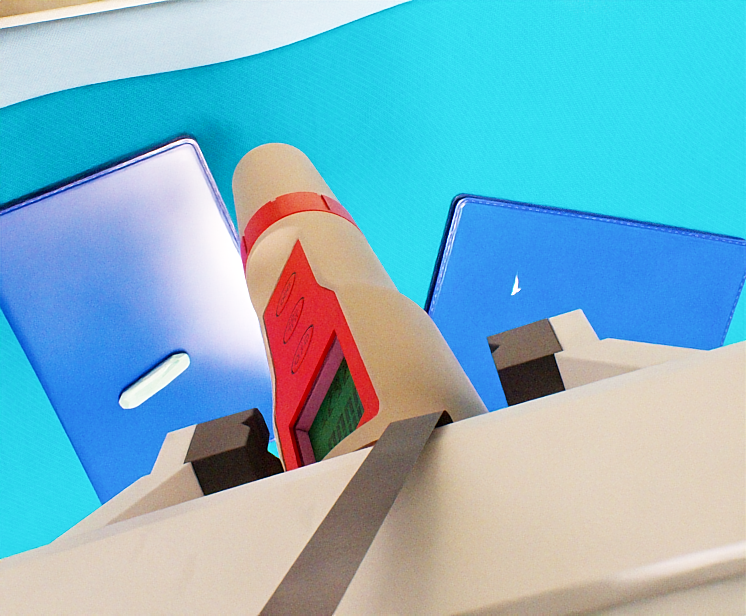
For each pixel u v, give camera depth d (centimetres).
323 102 45.3
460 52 45.6
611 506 9.9
